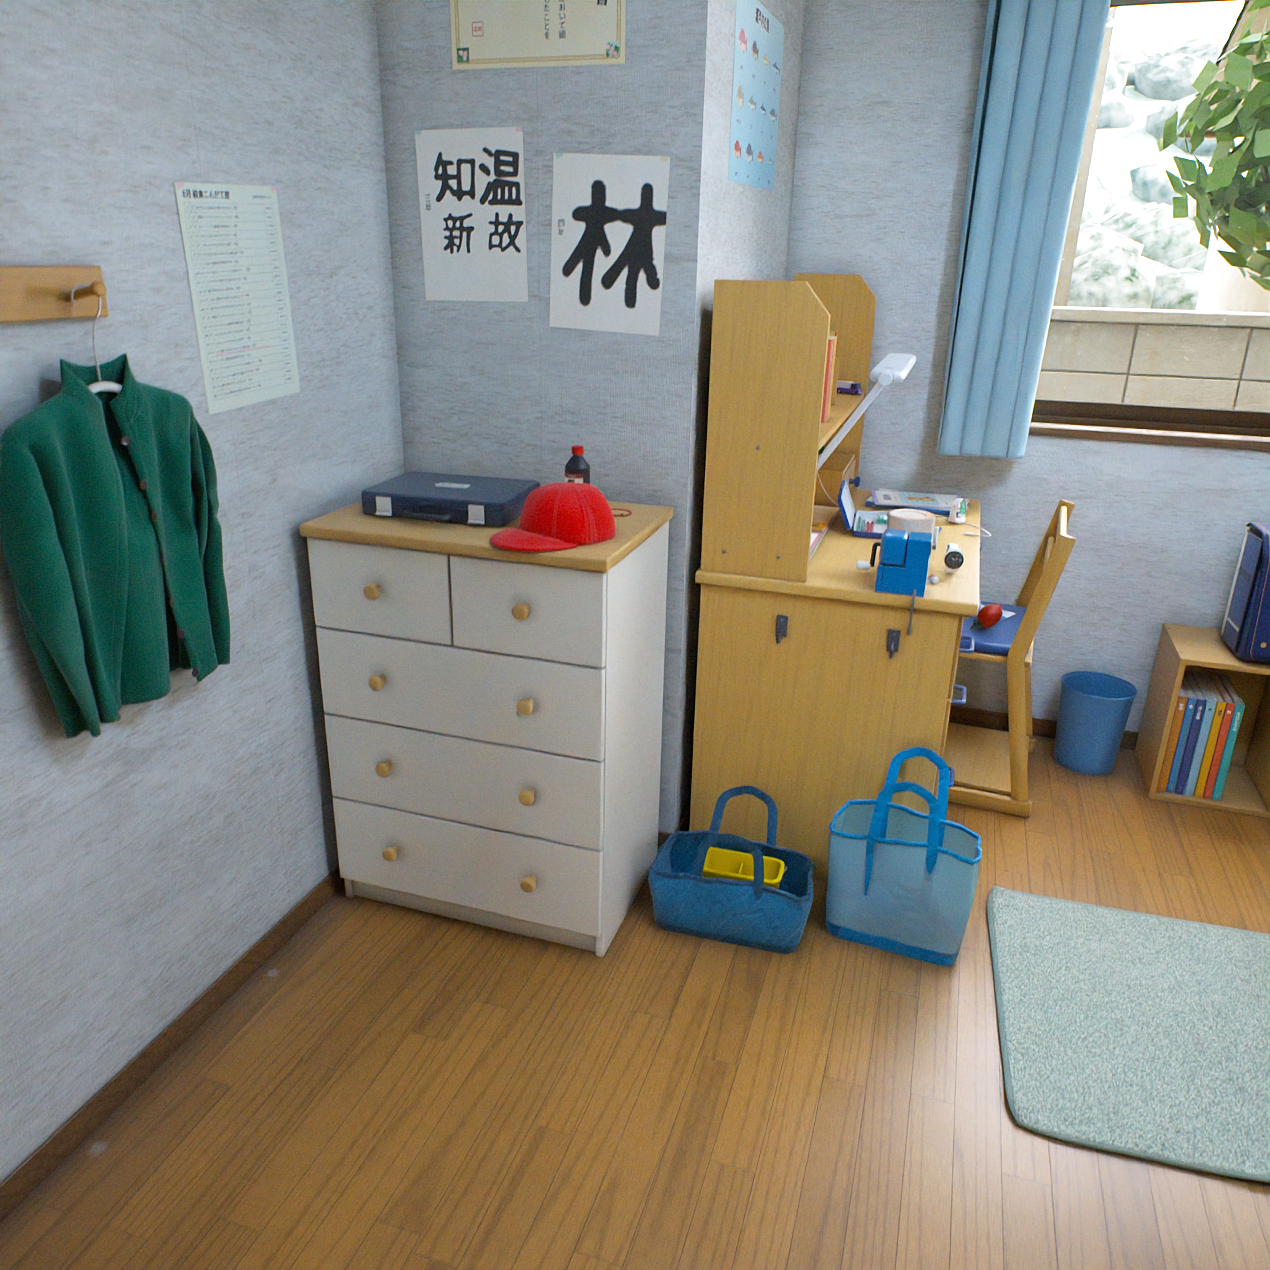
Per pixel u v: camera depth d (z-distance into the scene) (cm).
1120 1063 184.4
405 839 214.2
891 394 292.2
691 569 226.2
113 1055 169.7
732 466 211.6
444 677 196.7
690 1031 190.6
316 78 186.6
